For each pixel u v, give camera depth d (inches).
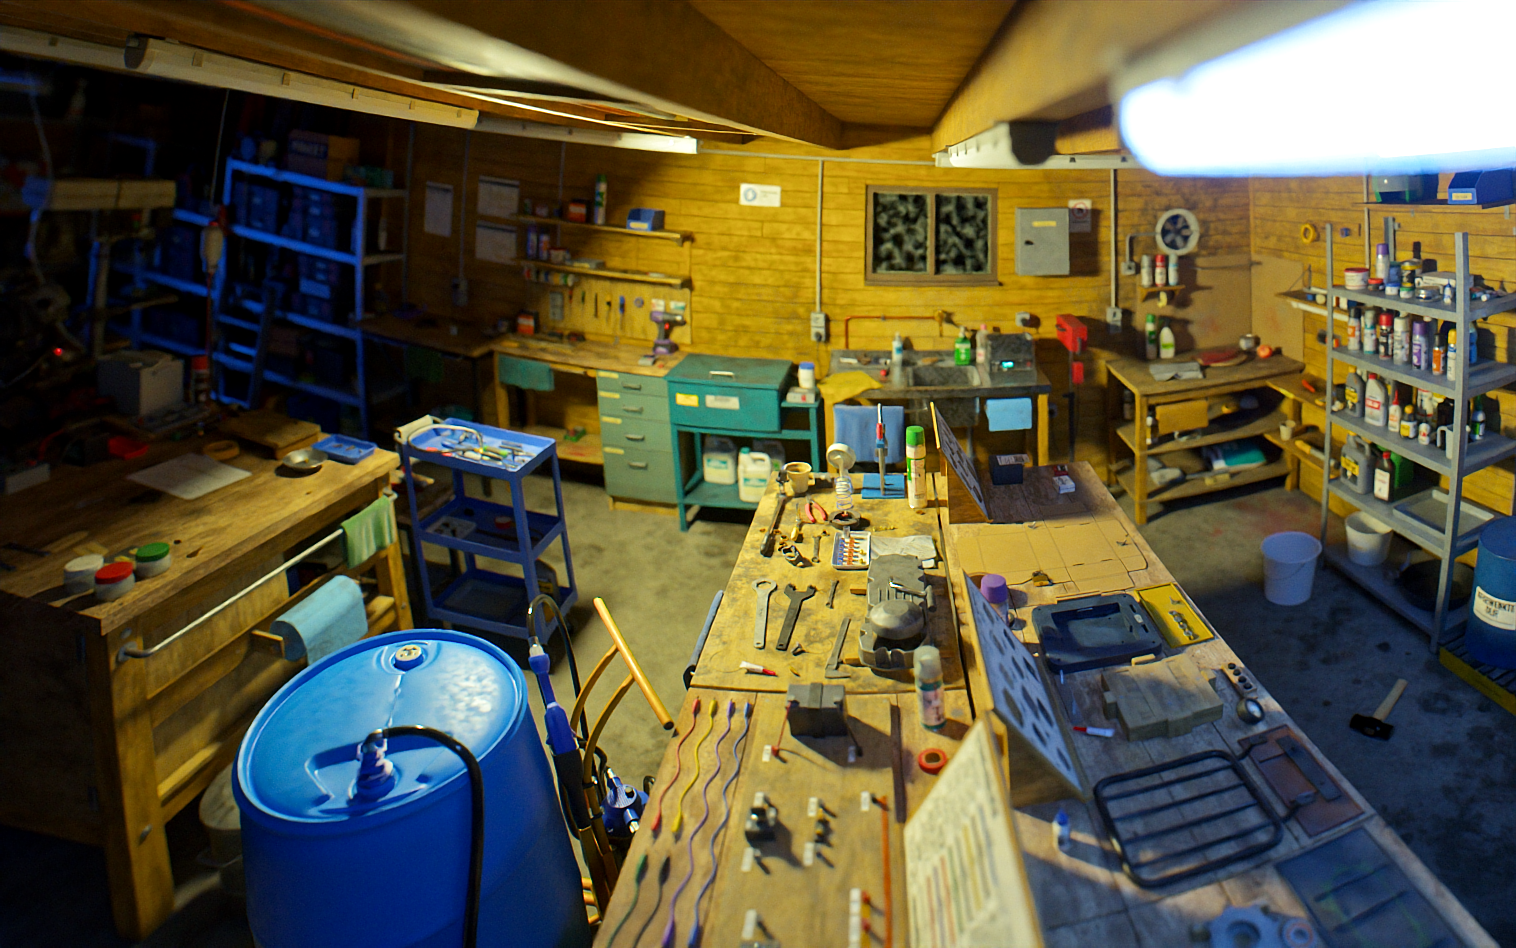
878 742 28.81
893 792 24.20
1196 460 137.33
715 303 126.22
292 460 35.57
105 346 35.10
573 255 118.53
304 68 35.87
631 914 11.69
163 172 71.46
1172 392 126.10
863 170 143.80
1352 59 8.76
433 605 43.71
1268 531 109.36
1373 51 8.33
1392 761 44.04
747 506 99.69
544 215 114.25
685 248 126.99
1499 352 84.81
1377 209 119.68
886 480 75.98
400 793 12.17
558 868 16.42
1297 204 146.98
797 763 25.21
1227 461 130.08
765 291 130.34
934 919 14.28
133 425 25.54
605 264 120.52
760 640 38.60
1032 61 31.86
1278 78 10.62
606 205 124.07
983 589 44.31
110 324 52.62
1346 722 52.69
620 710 44.54
